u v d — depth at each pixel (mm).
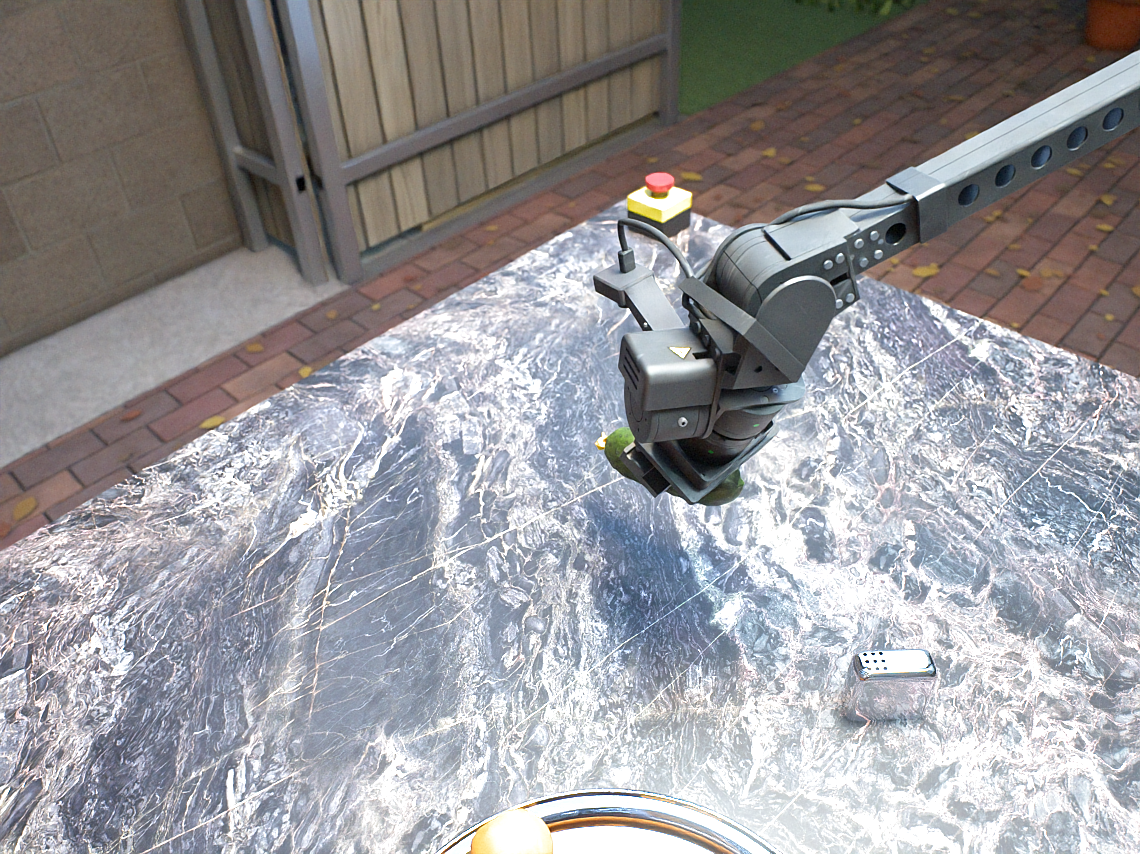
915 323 1163
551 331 1182
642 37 3352
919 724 733
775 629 812
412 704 769
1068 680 757
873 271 2717
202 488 983
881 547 880
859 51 4201
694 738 734
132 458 2207
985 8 4658
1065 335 2443
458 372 1123
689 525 913
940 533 890
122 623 846
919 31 4398
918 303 1198
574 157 3422
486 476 979
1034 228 2881
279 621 841
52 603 867
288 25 2299
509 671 790
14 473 2182
